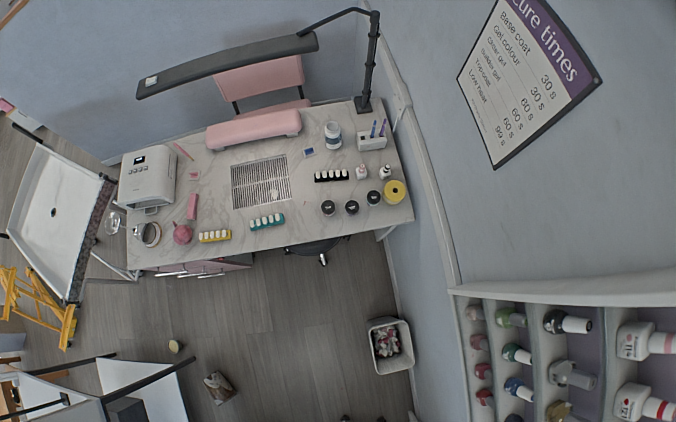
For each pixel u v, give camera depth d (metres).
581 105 0.219
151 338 1.481
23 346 1.367
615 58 0.151
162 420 1.141
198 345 1.480
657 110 0.121
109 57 0.925
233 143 0.916
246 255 1.455
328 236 0.879
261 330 1.510
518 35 0.276
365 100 0.932
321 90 1.669
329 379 1.433
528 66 0.280
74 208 0.988
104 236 1.658
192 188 0.927
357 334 1.500
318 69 1.472
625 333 0.144
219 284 1.578
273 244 0.874
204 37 1.052
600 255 0.225
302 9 1.042
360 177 0.901
